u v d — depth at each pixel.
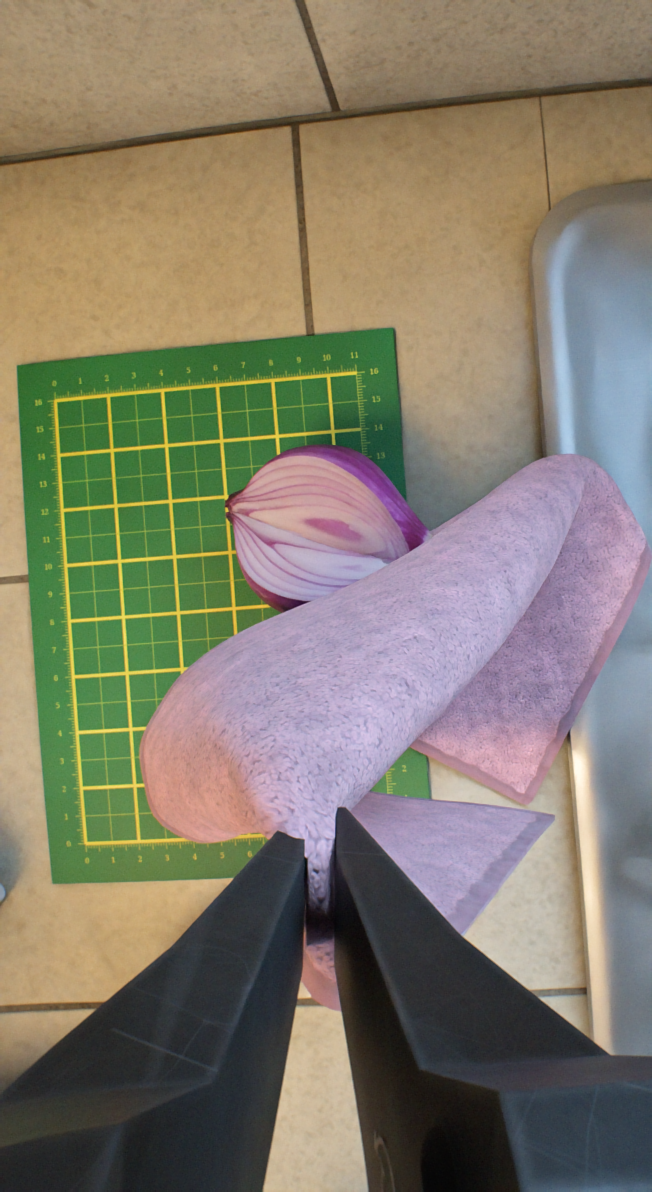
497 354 0.344
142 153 0.358
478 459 0.344
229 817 0.136
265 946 0.080
